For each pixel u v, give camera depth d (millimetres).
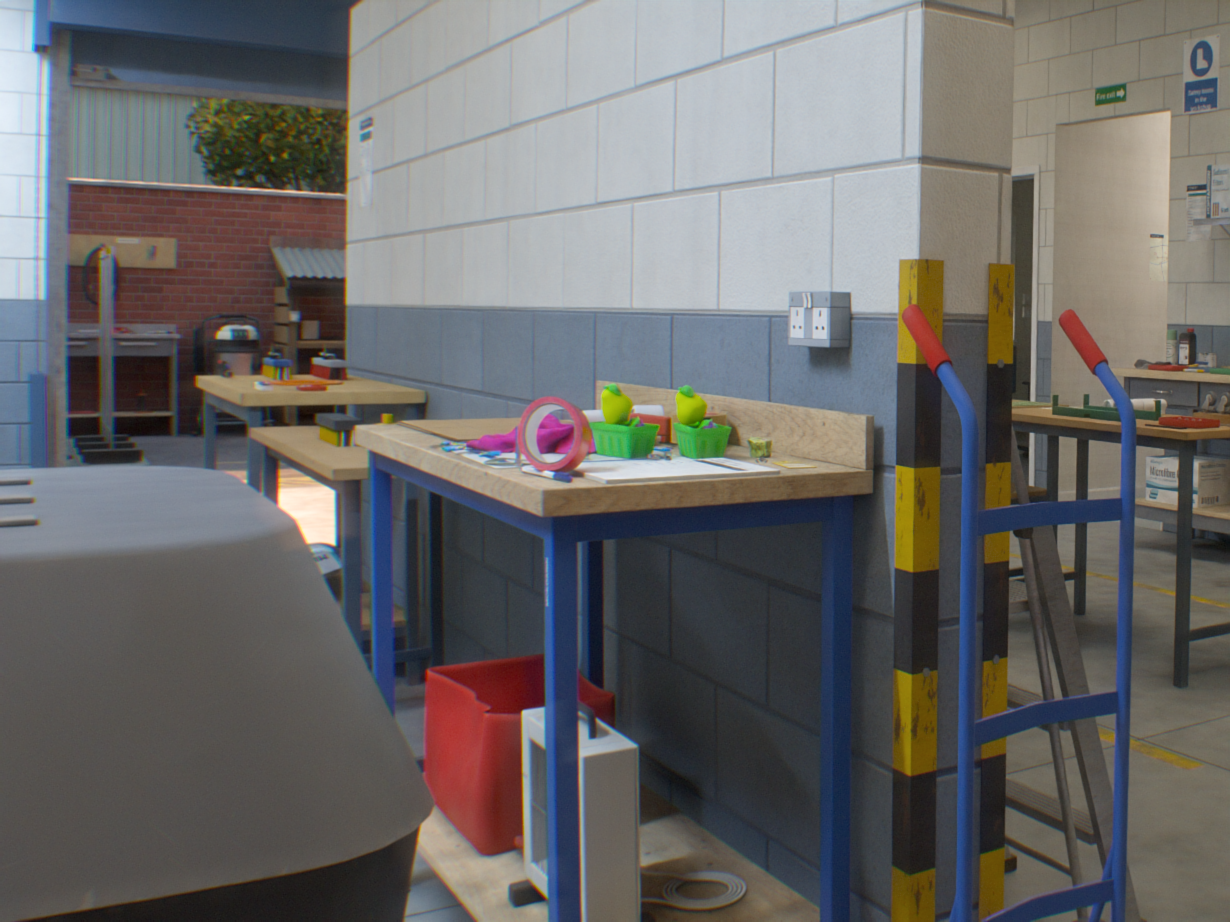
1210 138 8063
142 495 1146
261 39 8282
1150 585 6622
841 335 2352
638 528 2034
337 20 8588
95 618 876
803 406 2454
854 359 2353
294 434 3719
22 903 793
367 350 5101
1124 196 9602
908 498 2220
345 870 942
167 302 12494
